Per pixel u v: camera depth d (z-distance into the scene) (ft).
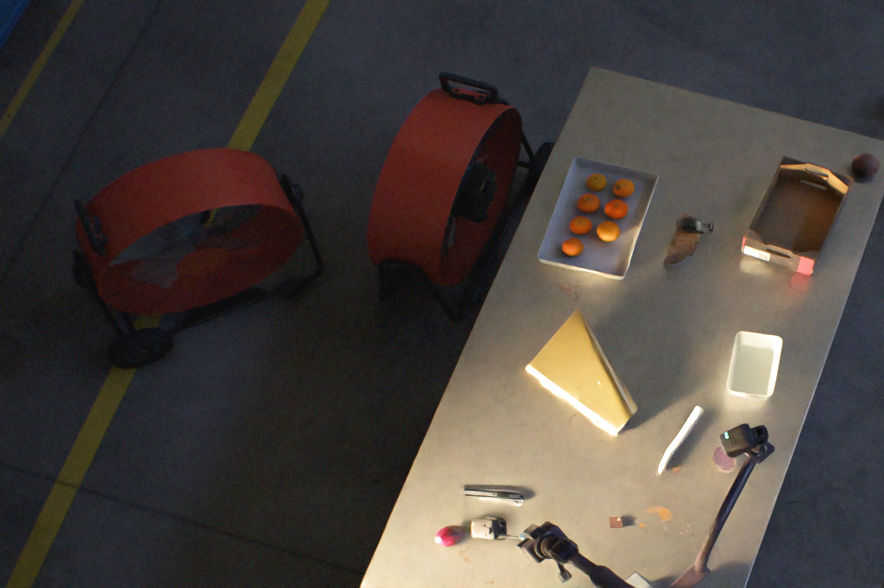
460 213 16.194
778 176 14.572
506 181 17.197
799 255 14.048
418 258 15.660
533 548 11.819
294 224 16.435
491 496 13.565
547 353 13.875
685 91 15.010
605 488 13.651
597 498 13.619
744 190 14.658
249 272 16.952
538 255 14.255
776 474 13.727
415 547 13.434
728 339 14.146
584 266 14.347
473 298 17.158
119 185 15.106
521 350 14.067
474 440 13.772
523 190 17.600
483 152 17.095
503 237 17.449
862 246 14.490
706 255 14.422
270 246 16.862
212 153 15.362
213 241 16.344
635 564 13.428
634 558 13.446
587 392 13.792
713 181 14.683
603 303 14.238
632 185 14.493
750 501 13.639
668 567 13.425
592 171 14.681
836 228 14.546
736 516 13.591
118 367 16.714
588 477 13.681
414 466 13.679
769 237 14.481
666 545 13.491
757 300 14.281
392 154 15.235
